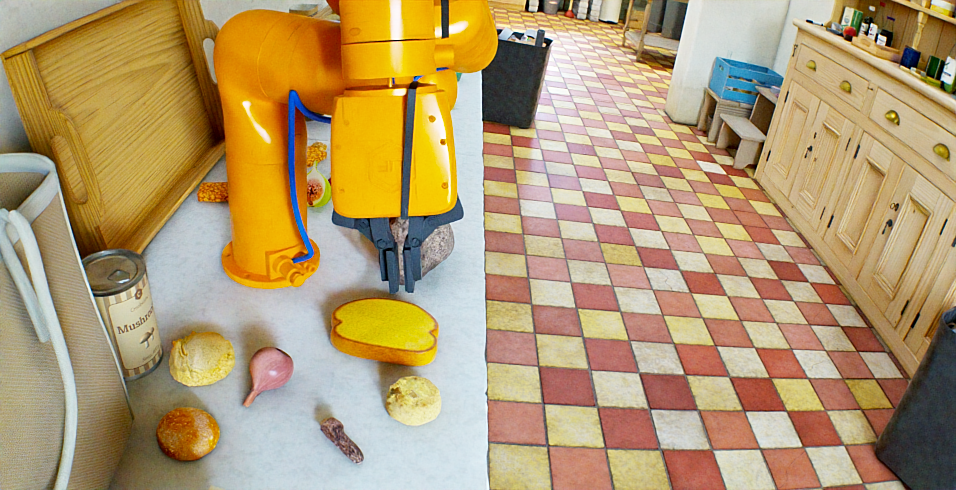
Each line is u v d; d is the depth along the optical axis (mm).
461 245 856
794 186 2937
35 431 316
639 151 3479
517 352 1851
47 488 324
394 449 535
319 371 607
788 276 2449
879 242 2204
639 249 2492
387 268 530
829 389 1825
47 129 558
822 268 2550
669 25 6316
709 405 1725
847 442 1610
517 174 2977
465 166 1086
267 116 638
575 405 1684
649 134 3771
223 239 790
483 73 3420
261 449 509
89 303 410
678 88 3998
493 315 1998
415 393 569
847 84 2481
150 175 815
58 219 365
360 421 558
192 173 911
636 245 2517
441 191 494
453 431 563
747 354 1957
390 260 520
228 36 594
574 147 3389
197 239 781
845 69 2511
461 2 658
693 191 3096
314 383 592
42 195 340
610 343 1941
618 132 3716
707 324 2087
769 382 1838
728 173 3391
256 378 553
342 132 478
